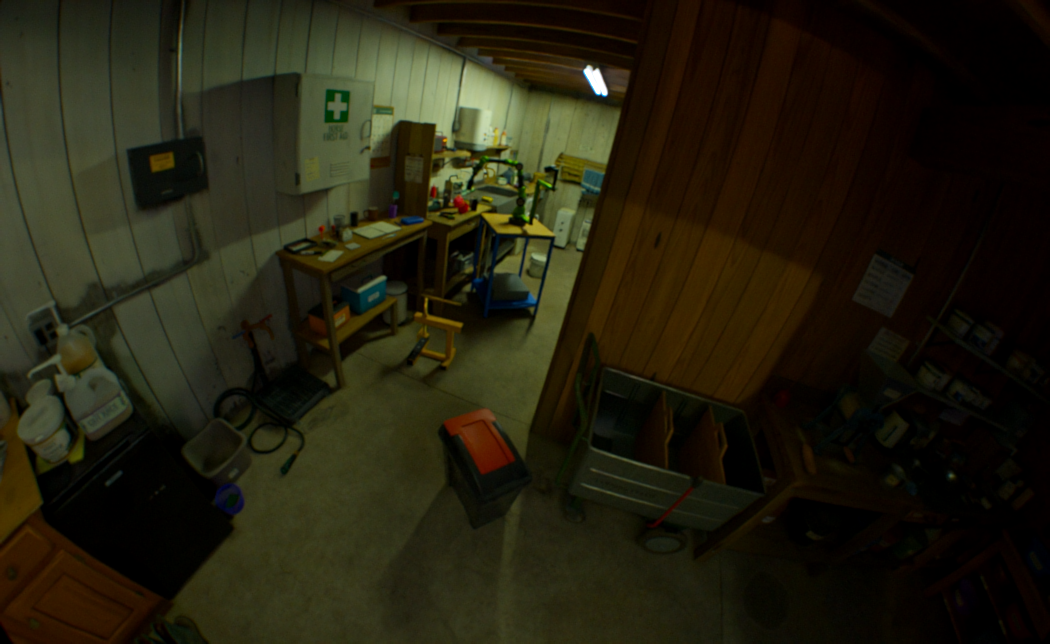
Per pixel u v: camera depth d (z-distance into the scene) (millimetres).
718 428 1344
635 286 1456
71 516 342
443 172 3192
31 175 335
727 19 850
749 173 1093
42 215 413
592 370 1569
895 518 920
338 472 1521
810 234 1102
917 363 1098
